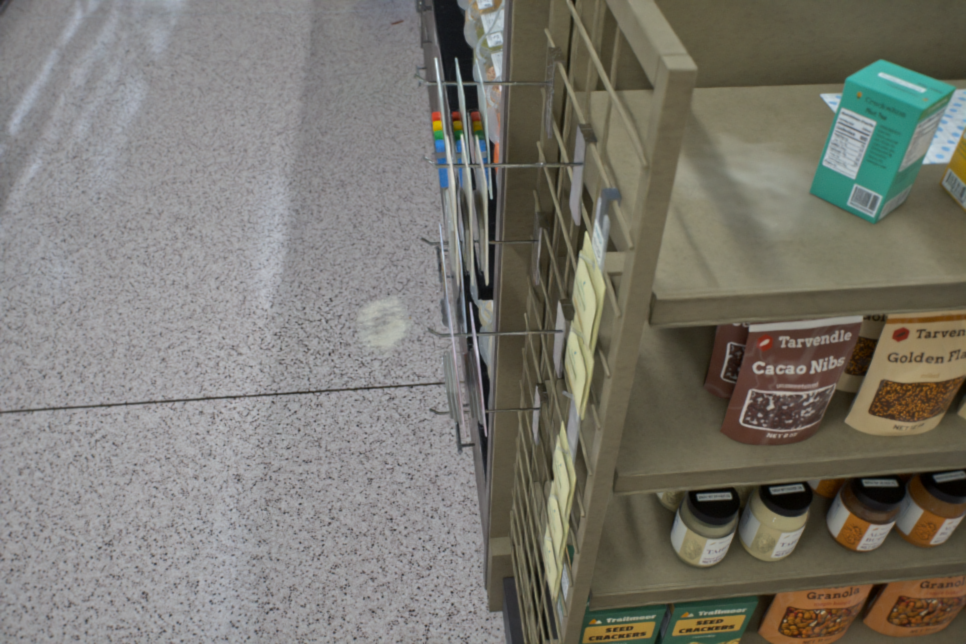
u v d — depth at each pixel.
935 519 1.103
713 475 0.934
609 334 1.080
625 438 0.952
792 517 1.062
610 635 1.218
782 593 1.257
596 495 0.910
